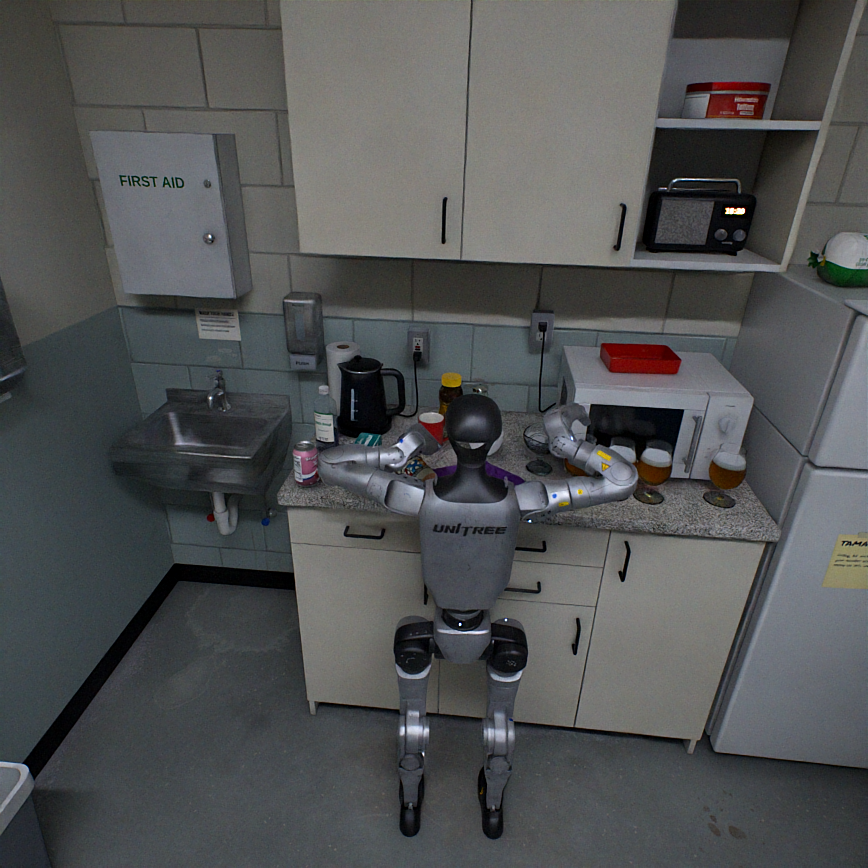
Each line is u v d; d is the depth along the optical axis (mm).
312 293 1923
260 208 1848
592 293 1867
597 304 1881
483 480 1180
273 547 2448
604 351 1721
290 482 1617
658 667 1734
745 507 1560
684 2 1515
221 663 2184
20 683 1709
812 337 1452
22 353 1466
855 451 1379
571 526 1523
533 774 1834
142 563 2292
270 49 1655
